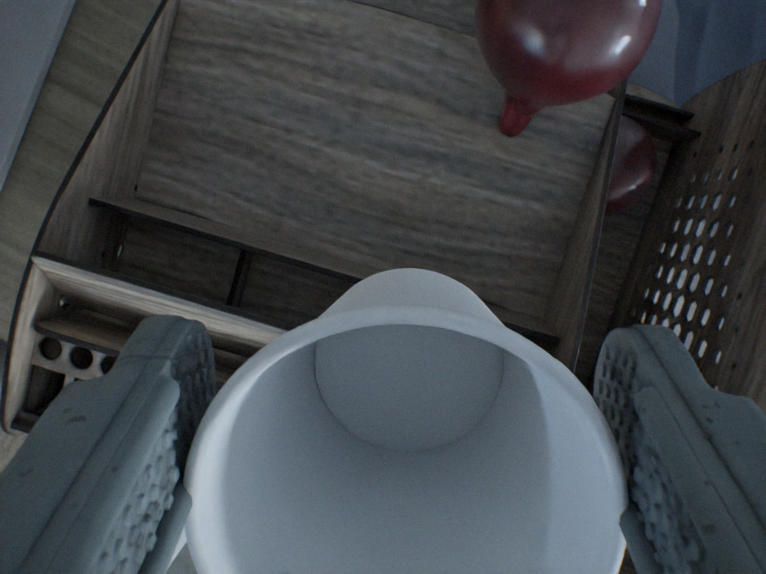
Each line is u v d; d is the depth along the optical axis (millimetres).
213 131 323
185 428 116
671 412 97
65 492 82
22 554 73
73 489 82
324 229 327
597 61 249
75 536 76
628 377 114
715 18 506
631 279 505
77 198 277
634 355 112
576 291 279
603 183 289
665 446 93
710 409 96
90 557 76
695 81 514
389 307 104
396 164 320
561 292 305
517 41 251
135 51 292
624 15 240
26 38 532
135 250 335
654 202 505
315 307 333
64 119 552
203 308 251
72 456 87
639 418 110
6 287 577
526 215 319
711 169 418
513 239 321
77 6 538
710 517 80
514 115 298
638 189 444
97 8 537
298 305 333
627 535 107
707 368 347
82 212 284
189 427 118
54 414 95
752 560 74
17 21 531
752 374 304
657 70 515
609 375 124
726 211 380
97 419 93
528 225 320
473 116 314
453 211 321
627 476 115
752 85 395
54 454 87
